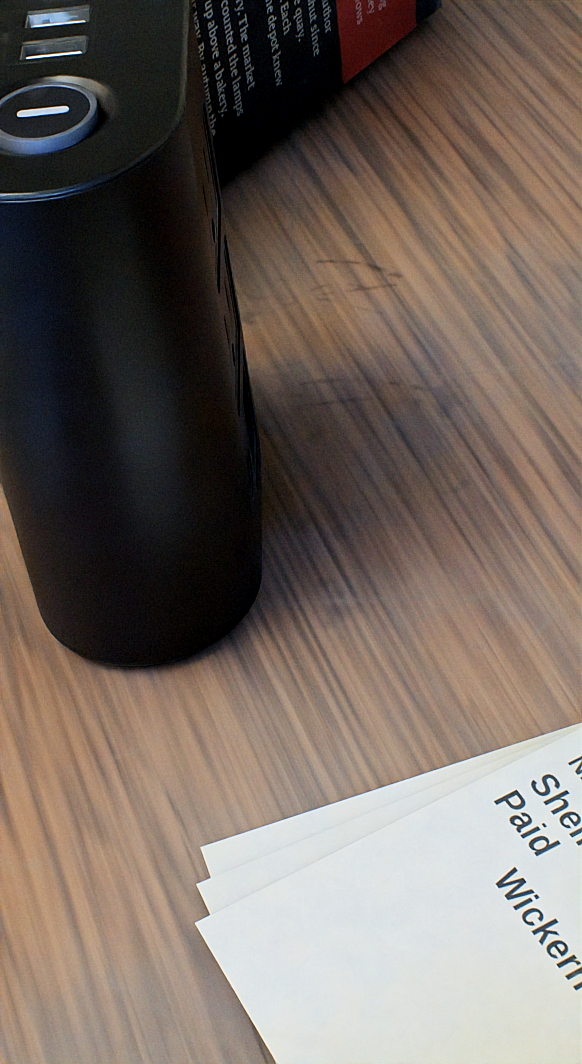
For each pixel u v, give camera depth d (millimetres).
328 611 429
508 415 470
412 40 605
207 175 391
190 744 405
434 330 498
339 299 512
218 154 543
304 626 426
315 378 489
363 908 367
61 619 417
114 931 373
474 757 394
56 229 335
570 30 599
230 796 394
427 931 361
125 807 394
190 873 381
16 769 405
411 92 583
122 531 389
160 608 406
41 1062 353
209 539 401
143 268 348
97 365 357
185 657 423
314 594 433
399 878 371
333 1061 343
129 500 383
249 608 427
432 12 606
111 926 373
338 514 451
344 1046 345
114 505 383
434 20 613
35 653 429
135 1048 353
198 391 376
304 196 549
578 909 361
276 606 431
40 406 366
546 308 499
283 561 442
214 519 399
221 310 386
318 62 566
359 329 501
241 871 378
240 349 428
